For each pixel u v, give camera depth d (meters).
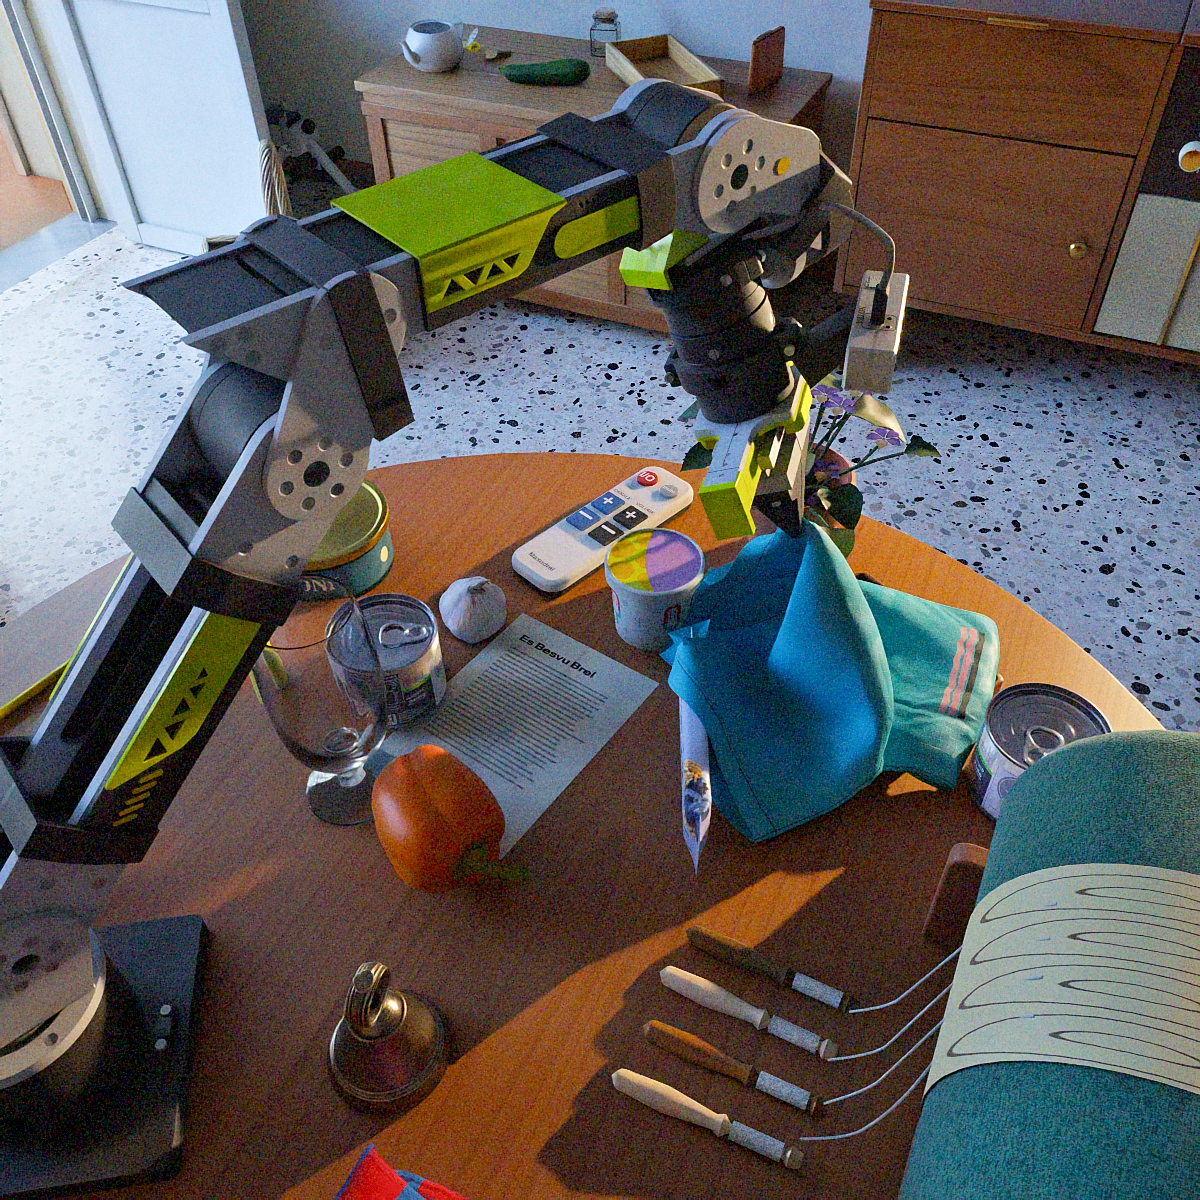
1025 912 0.454
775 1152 0.545
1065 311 2.094
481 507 0.929
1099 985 0.406
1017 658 0.793
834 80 2.405
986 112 1.929
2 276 2.826
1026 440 2.228
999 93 1.901
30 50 2.730
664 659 0.782
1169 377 2.381
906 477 2.150
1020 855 0.486
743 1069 0.574
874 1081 0.579
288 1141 0.564
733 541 0.891
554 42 2.536
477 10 2.661
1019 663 0.789
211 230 2.799
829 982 0.619
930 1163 0.406
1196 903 0.418
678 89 0.527
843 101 2.425
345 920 0.653
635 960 0.631
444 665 0.800
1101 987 0.405
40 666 0.808
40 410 2.381
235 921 0.654
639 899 0.659
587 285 2.479
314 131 2.861
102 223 3.036
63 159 2.943
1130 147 1.866
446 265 0.437
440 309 0.449
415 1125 0.568
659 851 0.683
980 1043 0.422
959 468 2.167
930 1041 0.594
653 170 0.482
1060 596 1.903
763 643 0.774
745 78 2.343
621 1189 0.544
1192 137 1.822
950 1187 0.387
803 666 0.712
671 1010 0.609
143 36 2.492
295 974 0.629
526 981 0.623
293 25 2.914
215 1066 0.592
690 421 2.301
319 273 0.417
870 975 0.622
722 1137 0.561
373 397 0.447
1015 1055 0.404
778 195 0.546
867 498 2.106
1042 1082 0.390
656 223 0.499
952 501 2.094
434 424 2.312
